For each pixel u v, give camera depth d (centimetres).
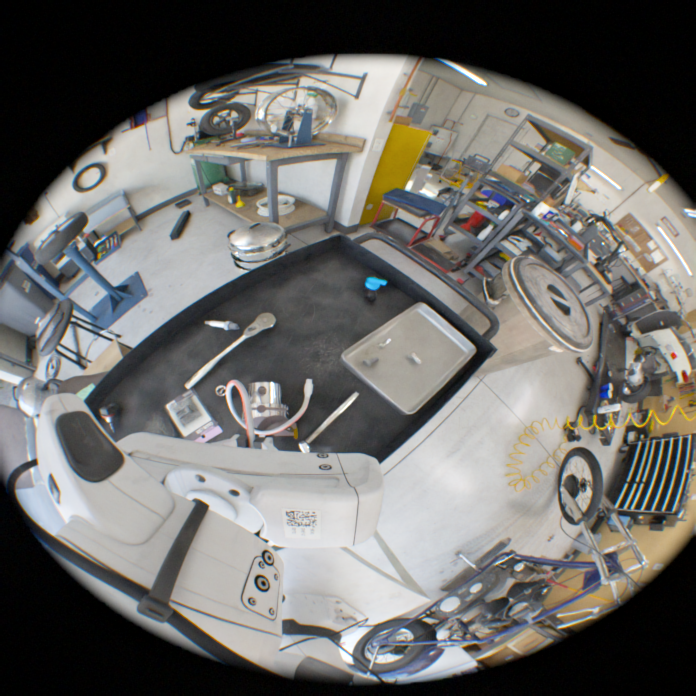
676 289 120.3
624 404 174.4
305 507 8.8
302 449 31.0
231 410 29.1
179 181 119.4
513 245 114.8
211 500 8.6
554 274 75.1
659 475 68.4
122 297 102.3
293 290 40.6
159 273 115.9
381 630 51.0
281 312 38.7
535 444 127.9
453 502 106.3
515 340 78.9
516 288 64.4
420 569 87.1
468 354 42.2
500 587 54.1
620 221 144.1
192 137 55.9
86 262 54.6
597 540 85.6
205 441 29.4
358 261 45.9
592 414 128.5
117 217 98.7
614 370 155.1
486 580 63.1
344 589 25.6
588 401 139.3
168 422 28.9
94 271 65.1
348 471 13.3
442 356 41.5
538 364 150.0
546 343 69.4
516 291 64.8
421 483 107.6
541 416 135.9
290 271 42.0
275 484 9.3
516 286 64.2
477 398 129.5
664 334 97.4
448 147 225.0
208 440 29.7
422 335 42.1
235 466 11.9
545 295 66.6
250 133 77.6
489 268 144.4
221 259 128.3
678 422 93.8
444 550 94.2
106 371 50.3
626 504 80.9
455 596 61.2
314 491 9.3
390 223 160.5
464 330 41.3
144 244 120.8
